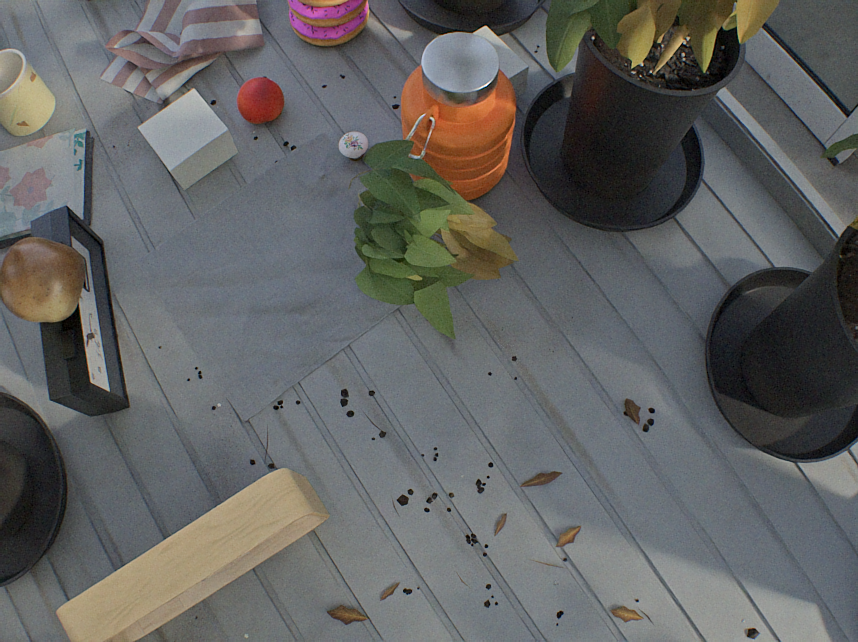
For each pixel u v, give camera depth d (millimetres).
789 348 581
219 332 723
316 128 805
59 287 579
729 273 741
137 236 763
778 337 604
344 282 740
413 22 856
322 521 651
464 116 632
